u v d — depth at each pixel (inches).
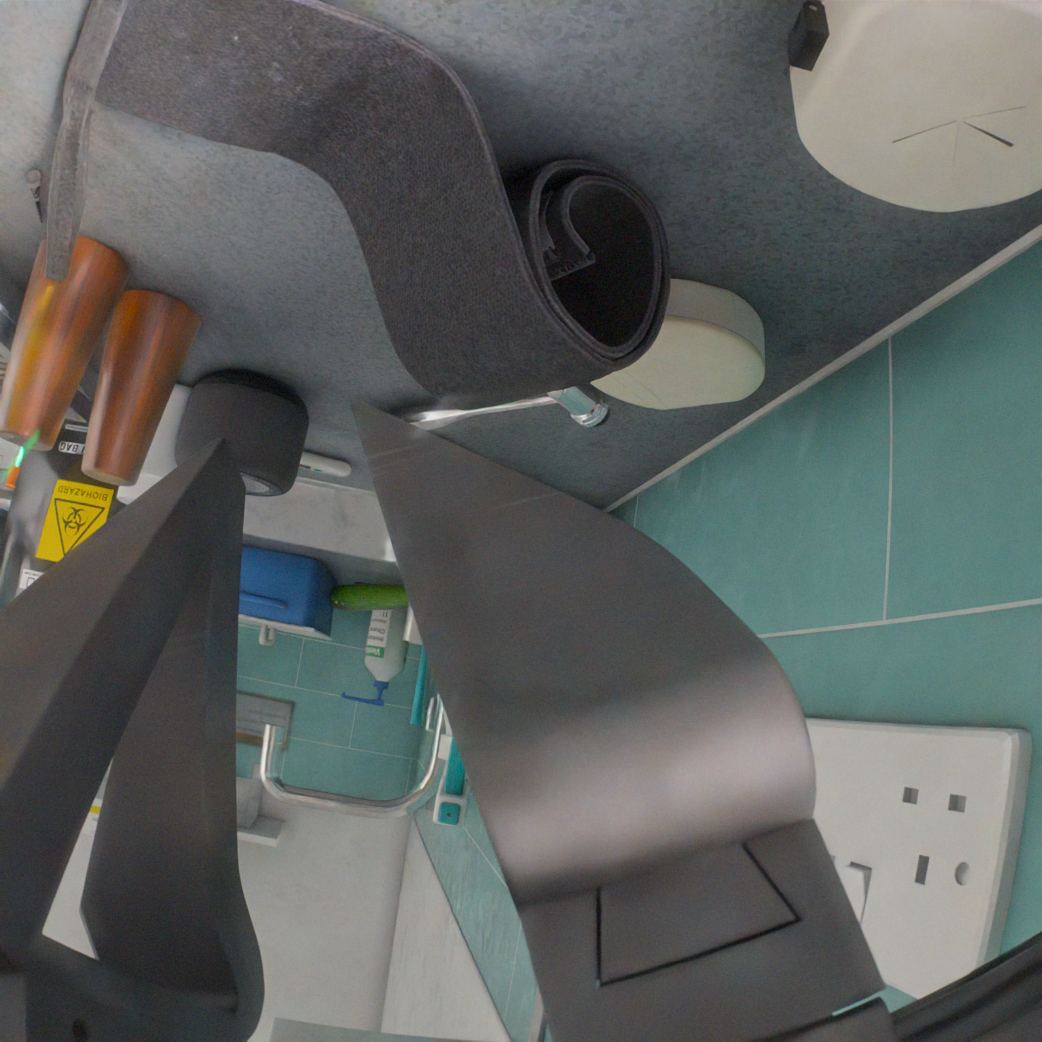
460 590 2.22
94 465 13.32
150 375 13.82
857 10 4.73
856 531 11.47
